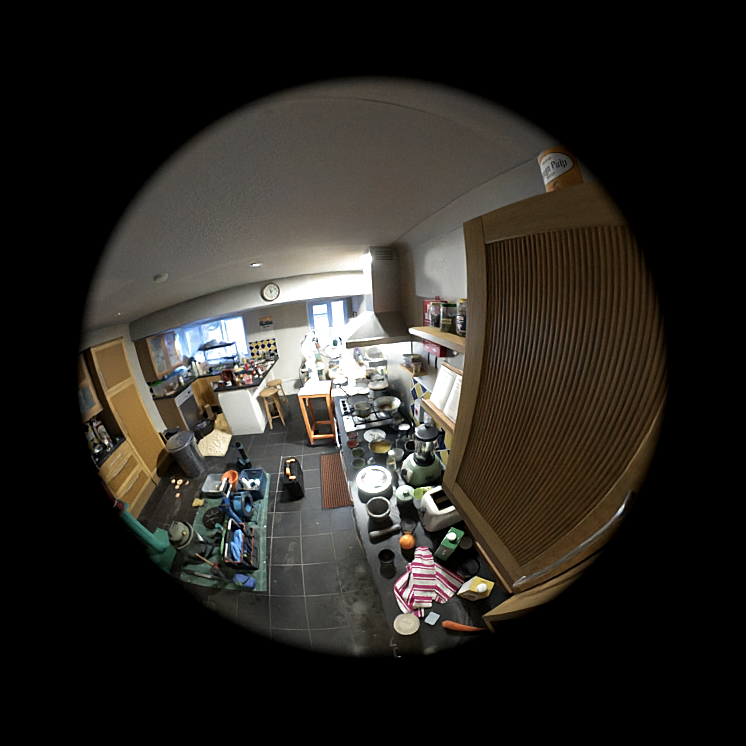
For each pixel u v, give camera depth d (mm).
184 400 2559
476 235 276
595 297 119
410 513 834
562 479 168
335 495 1830
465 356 389
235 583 709
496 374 311
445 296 926
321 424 3157
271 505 1630
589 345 139
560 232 135
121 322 1280
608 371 117
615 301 96
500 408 306
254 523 1372
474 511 368
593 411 136
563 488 163
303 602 713
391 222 842
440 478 1036
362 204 626
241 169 263
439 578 466
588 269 118
